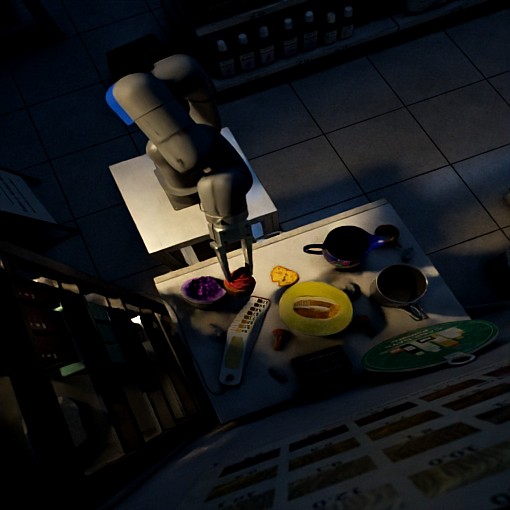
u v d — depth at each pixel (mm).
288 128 2180
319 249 1098
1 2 2570
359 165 2091
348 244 1089
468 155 2063
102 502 580
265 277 1087
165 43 2395
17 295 640
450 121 2123
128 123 768
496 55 2212
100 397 810
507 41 2231
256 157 2146
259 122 2203
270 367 1023
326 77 2251
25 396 589
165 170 1040
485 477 255
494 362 652
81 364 900
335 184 2072
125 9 2488
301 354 1026
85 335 847
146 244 1193
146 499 556
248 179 825
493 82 2168
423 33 2285
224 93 2220
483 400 432
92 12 2500
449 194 2014
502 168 2031
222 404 1007
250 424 955
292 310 989
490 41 2239
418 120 2138
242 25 2204
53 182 2192
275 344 1023
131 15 2471
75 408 754
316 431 579
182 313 1077
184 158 739
